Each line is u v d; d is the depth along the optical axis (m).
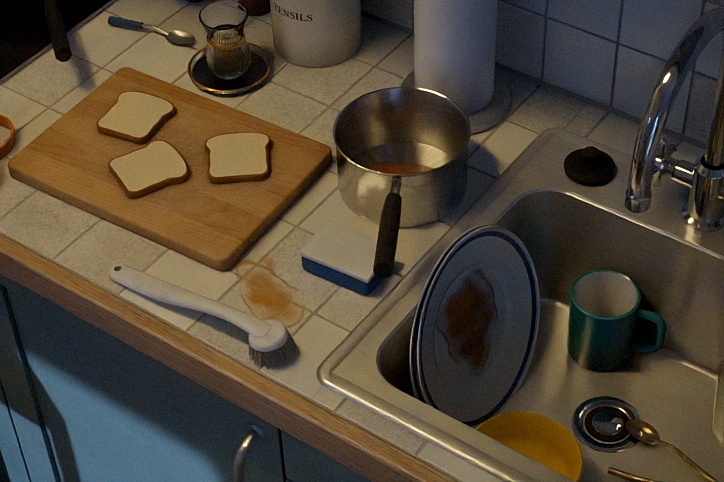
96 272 1.660
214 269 1.658
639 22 1.734
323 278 1.643
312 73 1.914
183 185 1.732
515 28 1.857
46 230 1.713
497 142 1.804
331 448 1.504
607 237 1.732
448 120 1.747
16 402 1.994
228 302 1.620
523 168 1.763
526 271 1.723
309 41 1.892
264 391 1.525
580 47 1.811
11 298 1.827
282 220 1.715
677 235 1.672
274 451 1.636
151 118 1.810
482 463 1.446
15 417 2.027
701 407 1.712
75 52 1.962
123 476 1.947
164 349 1.593
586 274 1.740
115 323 1.626
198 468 1.796
